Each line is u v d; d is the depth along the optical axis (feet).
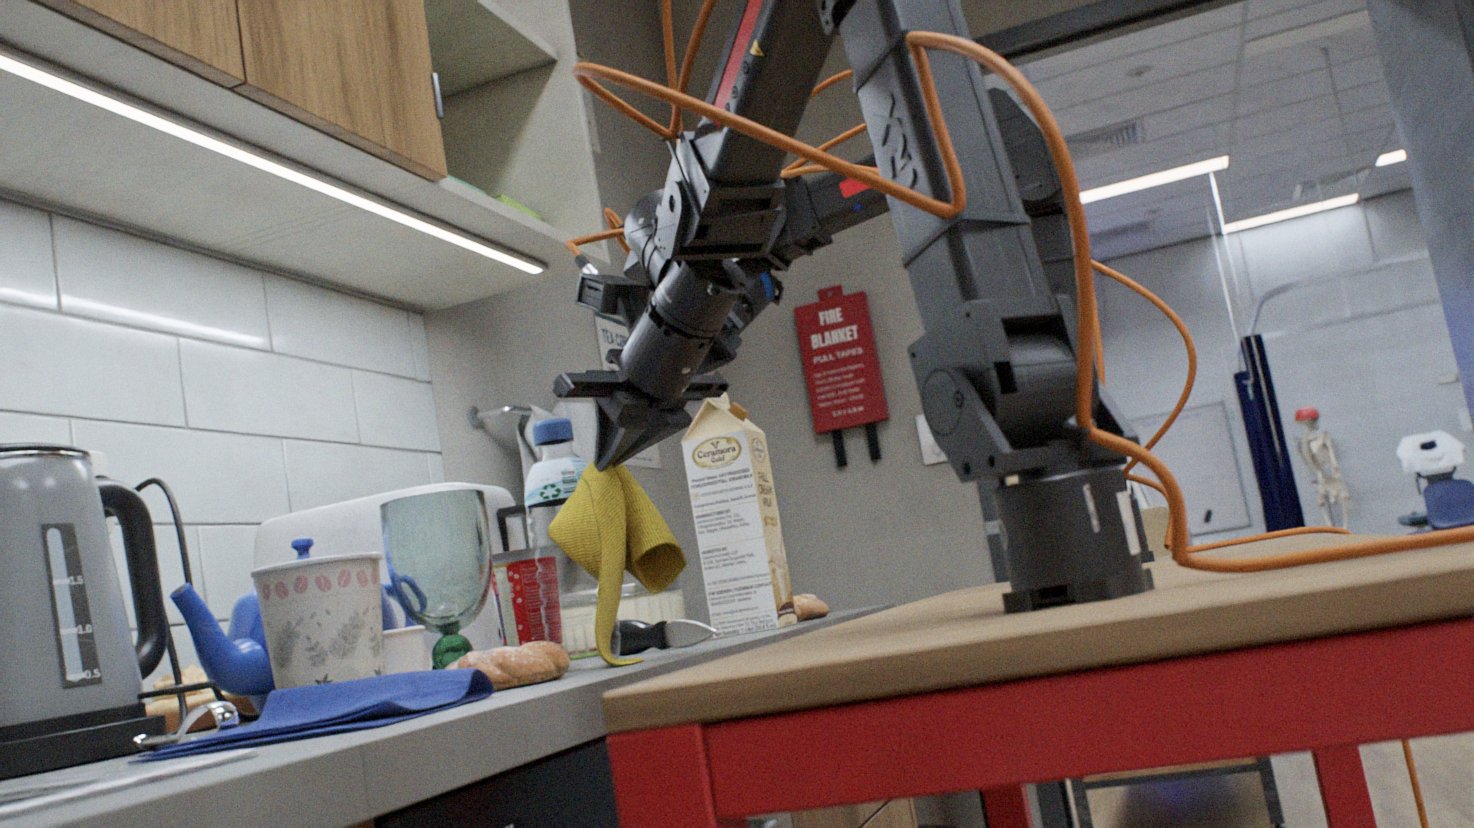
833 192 4.066
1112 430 2.010
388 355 5.717
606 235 3.478
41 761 2.637
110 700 2.814
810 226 4.066
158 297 4.447
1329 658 1.382
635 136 9.312
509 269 5.633
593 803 2.636
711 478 4.375
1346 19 24.022
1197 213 37.194
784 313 9.894
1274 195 36.596
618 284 3.268
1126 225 37.168
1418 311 38.183
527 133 5.947
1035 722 1.472
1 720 2.652
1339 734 1.373
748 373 9.955
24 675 2.692
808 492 9.719
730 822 1.629
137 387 4.271
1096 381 2.016
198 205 4.285
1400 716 1.356
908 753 1.515
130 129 3.632
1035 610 1.917
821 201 4.075
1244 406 38.501
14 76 3.225
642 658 3.516
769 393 9.885
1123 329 40.990
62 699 2.722
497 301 6.790
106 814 1.414
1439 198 7.777
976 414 1.928
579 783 2.598
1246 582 1.698
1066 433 1.936
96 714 2.772
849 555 9.575
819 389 9.628
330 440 5.196
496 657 2.916
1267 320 39.571
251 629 3.383
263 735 2.438
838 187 4.062
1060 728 1.463
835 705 1.583
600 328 7.975
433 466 5.877
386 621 3.528
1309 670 1.387
